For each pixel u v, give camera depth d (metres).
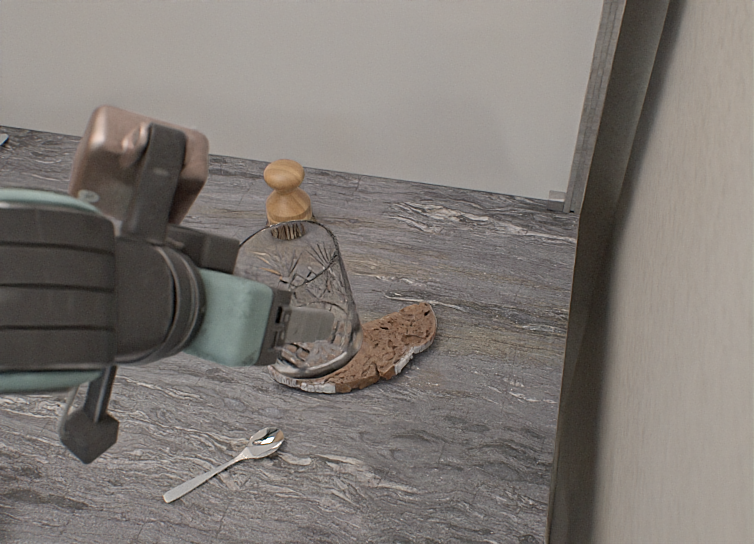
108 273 0.358
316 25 0.884
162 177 0.416
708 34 0.634
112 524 0.701
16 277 0.321
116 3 0.924
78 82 1.024
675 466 0.485
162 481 0.729
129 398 0.793
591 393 1.081
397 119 0.949
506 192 0.990
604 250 1.256
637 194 0.939
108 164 0.441
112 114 0.444
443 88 0.904
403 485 0.721
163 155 0.416
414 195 0.995
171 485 0.726
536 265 0.907
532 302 0.869
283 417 0.774
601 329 1.095
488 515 0.700
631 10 0.971
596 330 1.168
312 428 0.765
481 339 0.835
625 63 1.022
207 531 0.695
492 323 0.850
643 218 0.845
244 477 0.730
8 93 1.066
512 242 0.934
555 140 0.919
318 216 0.972
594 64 0.818
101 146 0.434
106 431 0.444
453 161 0.975
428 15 0.844
